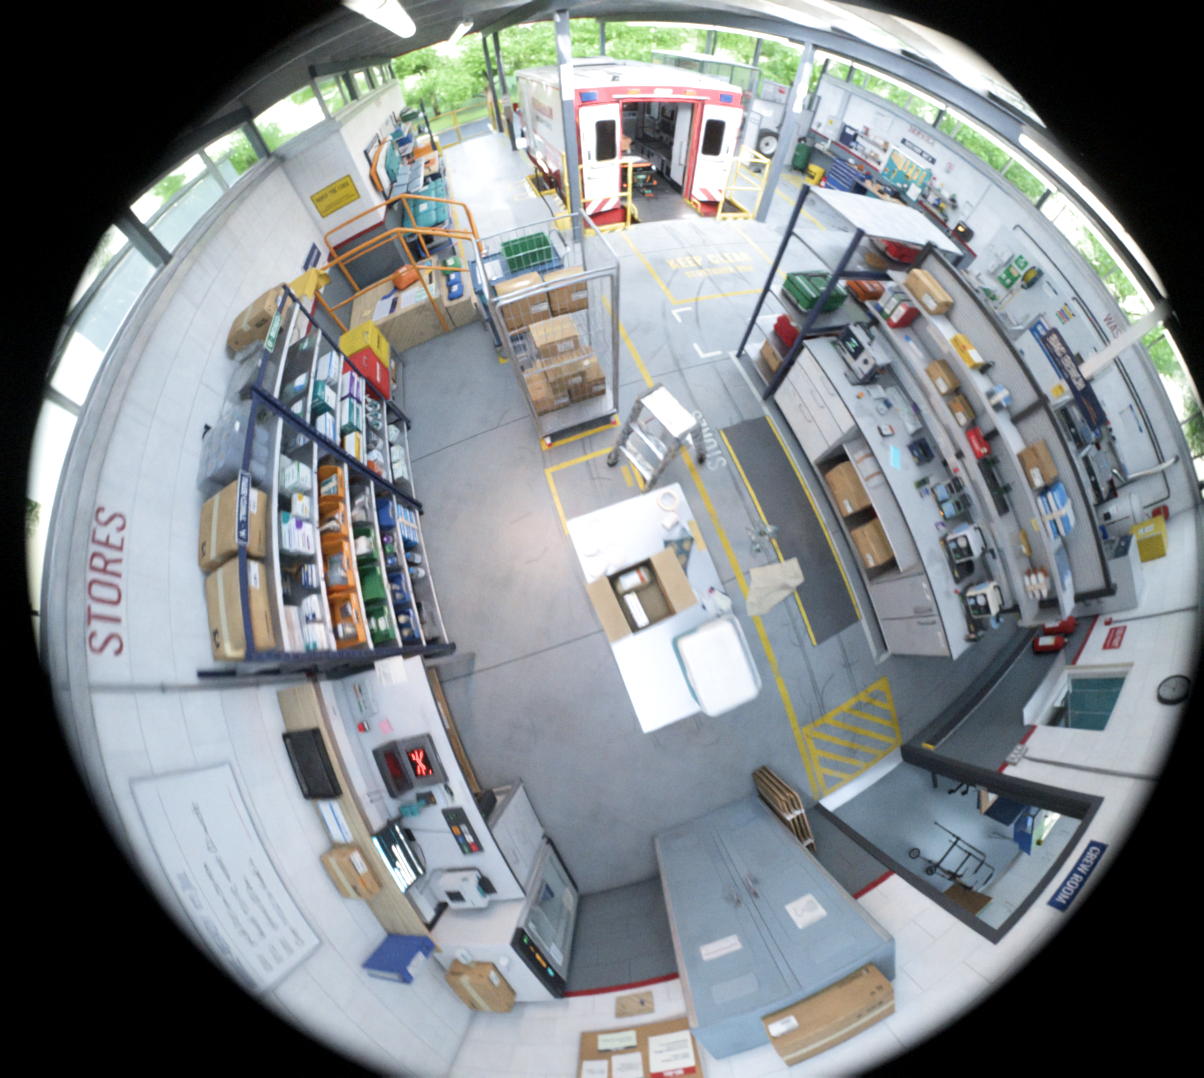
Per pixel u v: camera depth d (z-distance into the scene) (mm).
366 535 2022
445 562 2794
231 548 893
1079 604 1715
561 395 2732
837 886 1027
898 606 2270
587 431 3082
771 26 1204
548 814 2295
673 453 2381
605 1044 551
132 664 424
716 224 4000
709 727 2484
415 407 3174
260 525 1074
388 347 2906
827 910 907
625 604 1854
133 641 459
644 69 2344
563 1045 548
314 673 1512
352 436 2065
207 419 1049
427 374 3276
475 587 2746
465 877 1330
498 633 2660
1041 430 1169
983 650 2540
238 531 894
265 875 525
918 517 1962
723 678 1445
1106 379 1544
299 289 1702
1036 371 1823
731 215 4035
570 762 2415
